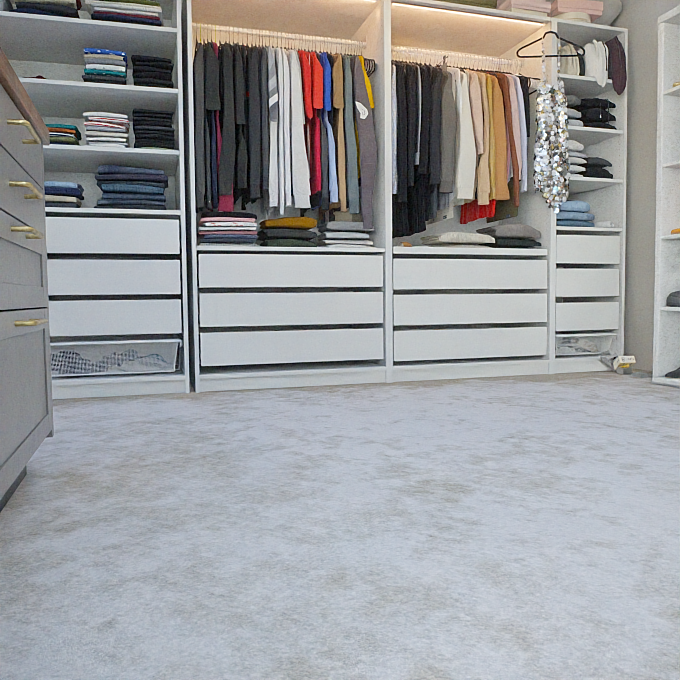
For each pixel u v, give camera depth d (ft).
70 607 3.049
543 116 11.465
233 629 2.839
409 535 3.950
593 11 11.891
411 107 10.906
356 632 2.805
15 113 4.261
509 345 11.706
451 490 4.860
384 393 9.802
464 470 5.416
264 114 10.143
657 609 2.966
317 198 10.933
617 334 12.485
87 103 10.167
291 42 12.007
